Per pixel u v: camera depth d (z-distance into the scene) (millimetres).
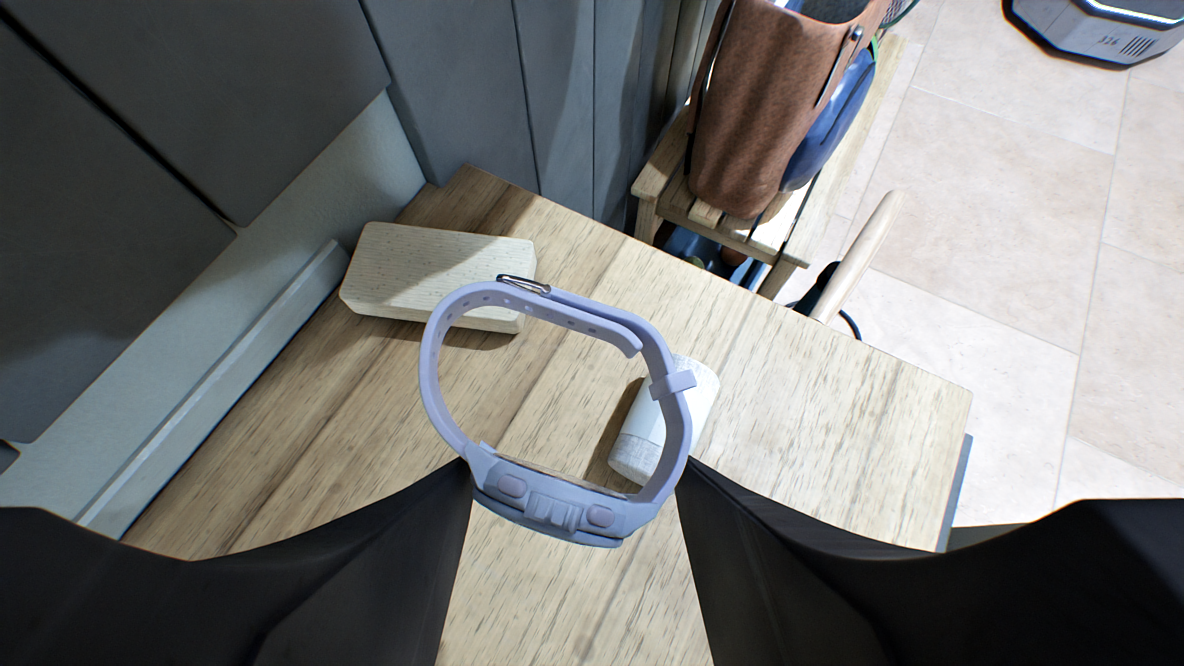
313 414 323
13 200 174
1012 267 1295
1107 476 1085
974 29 1659
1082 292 1265
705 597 116
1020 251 1314
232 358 303
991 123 1493
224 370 301
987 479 1083
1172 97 1535
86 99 180
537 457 312
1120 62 1545
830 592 62
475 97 380
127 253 214
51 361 207
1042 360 1192
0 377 194
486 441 316
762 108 626
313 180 304
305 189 302
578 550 291
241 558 63
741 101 642
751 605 88
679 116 926
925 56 1608
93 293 209
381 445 315
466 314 319
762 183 734
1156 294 1263
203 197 241
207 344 290
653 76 739
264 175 254
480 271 332
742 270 1288
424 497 99
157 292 233
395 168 363
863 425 320
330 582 64
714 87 654
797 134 656
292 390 330
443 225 382
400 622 89
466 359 338
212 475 308
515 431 319
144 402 271
